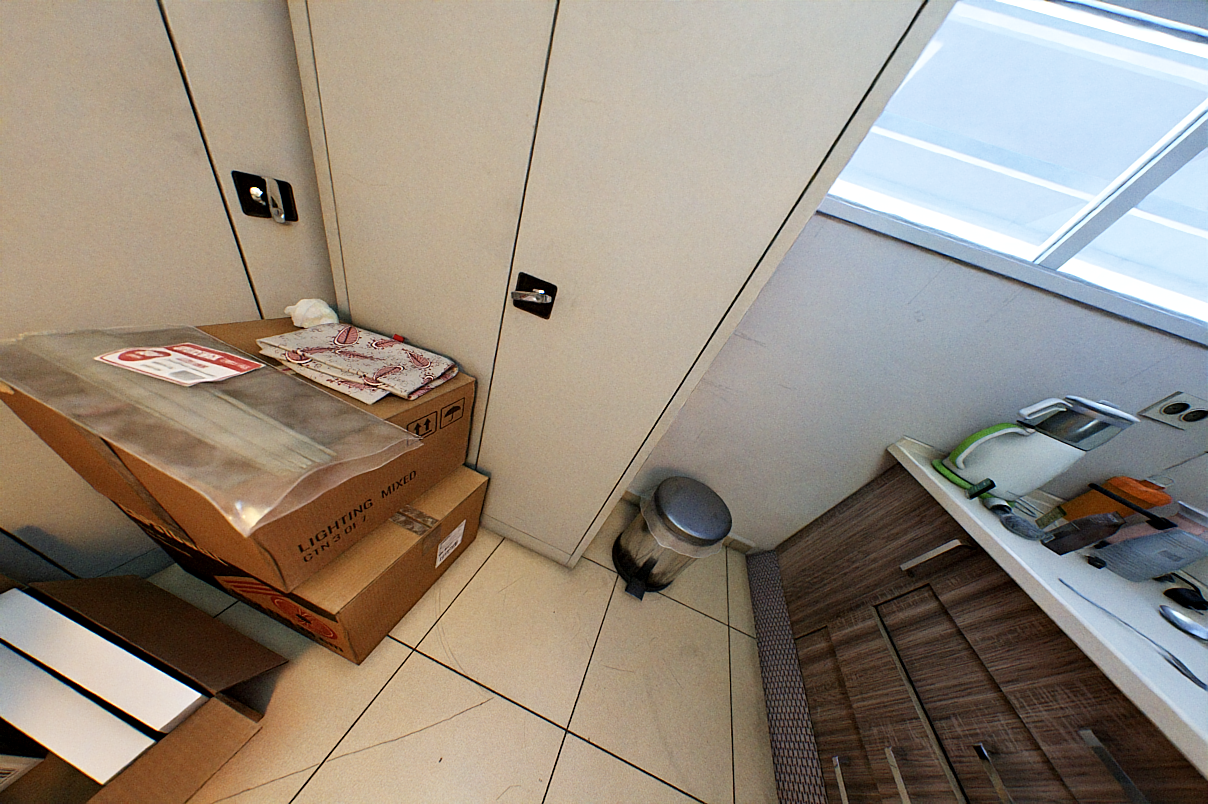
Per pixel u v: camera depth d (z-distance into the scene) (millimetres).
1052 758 464
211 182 525
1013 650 556
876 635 770
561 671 843
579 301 586
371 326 779
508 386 746
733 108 396
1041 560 602
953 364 832
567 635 920
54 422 409
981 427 888
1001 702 543
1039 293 715
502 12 414
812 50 354
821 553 1090
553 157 480
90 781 515
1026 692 518
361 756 624
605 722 784
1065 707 477
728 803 731
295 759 597
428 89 484
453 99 481
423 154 535
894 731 642
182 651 522
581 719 774
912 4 320
